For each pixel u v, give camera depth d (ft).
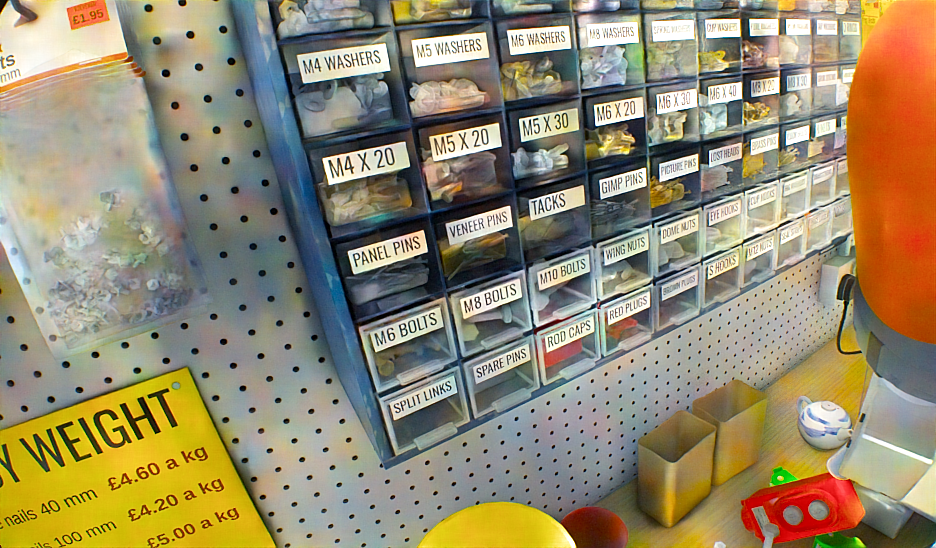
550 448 2.068
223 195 1.214
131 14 1.002
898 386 0.708
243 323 1.323
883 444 0.751
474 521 1.540
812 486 1.699
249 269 1.294
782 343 2.869
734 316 2.502
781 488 1.839
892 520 1.682
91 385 1.163
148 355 1.219
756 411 2.199
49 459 1.130
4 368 1.043
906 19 0.432
